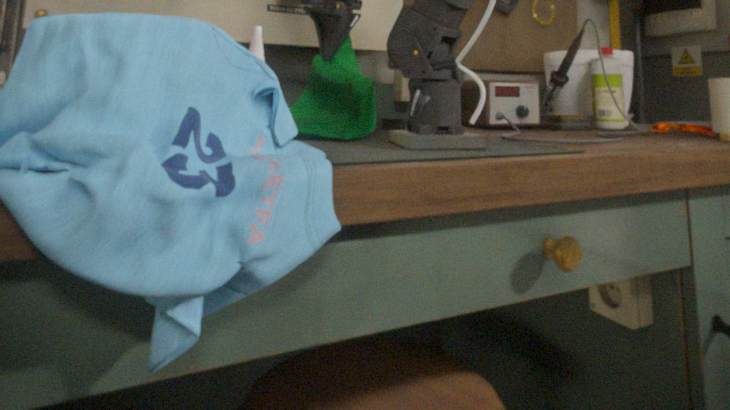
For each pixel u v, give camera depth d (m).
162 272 0.316
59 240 0.293
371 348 0.718
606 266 0.560
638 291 0.660
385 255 0.444
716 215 0.658
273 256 0.356
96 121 0.350
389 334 1.044
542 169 0.505
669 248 0.610
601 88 1.030
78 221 0.300
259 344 0.388
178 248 0.327
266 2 0.905
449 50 0.619
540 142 0.696
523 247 0.513
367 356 0.696
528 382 0.851
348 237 0.431
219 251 0.332
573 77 1.125
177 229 0.320
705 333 0.619
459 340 1.028
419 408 0.584
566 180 0.518
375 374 0.653
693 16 2.451
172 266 0.319
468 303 0.475
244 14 0.885
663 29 2.586
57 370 0.331
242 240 0.338
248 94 0.449
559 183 0.513
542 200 0.500
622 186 0.553
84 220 0.298
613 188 0.546
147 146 0.333
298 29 0.926
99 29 0.389
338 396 0.605
